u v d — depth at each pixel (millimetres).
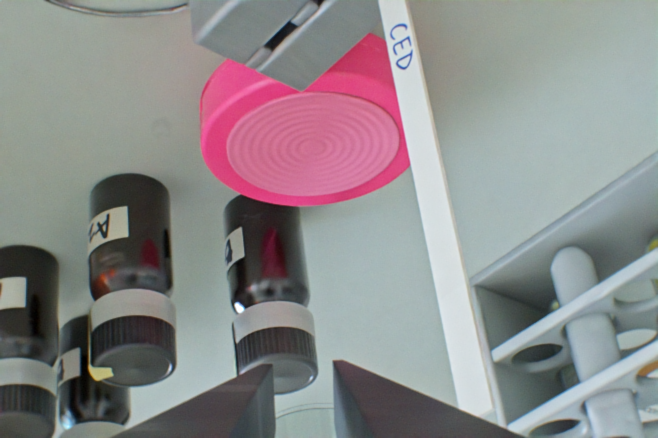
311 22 298
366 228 423
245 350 368
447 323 225
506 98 376
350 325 474
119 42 338
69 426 428
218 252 424
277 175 359
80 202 393
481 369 214
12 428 378
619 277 401
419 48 354
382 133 346
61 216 398
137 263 364
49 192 387
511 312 458
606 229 433
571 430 427
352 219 418
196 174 388
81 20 330
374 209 415
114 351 348
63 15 328
